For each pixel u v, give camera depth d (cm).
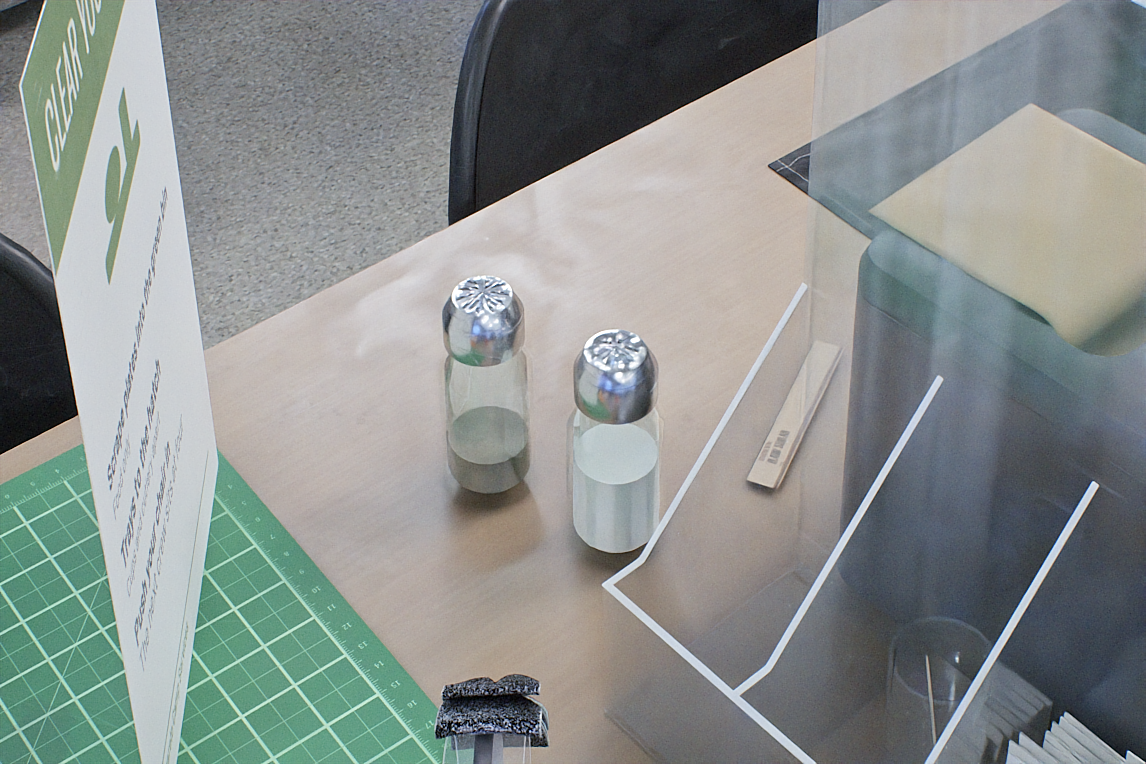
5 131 257.6
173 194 85.3
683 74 128.2
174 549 83.2
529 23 116.4
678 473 94.4
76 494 93.9
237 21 275.6
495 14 113.9
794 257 106.0
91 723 83.9
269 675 85.6
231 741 83.0
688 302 103.5
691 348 100.9
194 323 89.6
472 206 114.3
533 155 119.1
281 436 96.9
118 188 74.0
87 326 68.3
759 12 130.7
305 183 247.8
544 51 118.1
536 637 87.2
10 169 251.5
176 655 82.9
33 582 89.8
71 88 66.9
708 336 101.5
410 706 84.2
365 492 93.9
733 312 102.8
